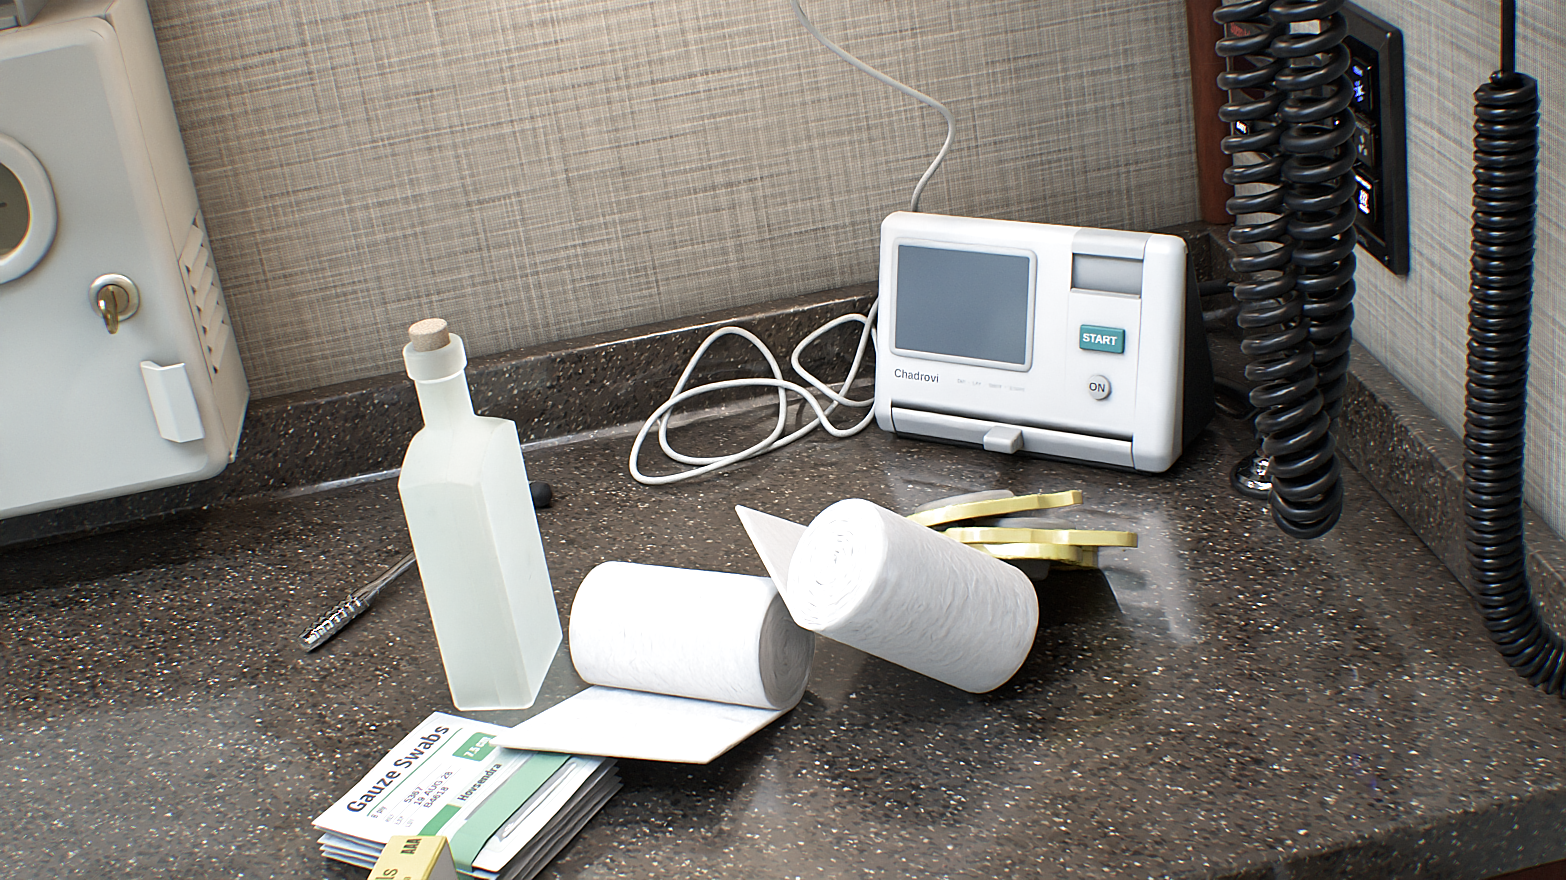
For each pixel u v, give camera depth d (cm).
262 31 114.1
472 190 119.7
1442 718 86.4
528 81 117.6
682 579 94.7
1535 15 80.6
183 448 110.7
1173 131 124.6
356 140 117.5
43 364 107.5
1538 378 87.3
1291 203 77.3
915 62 120.5
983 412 113.9
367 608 109.3
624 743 89.4
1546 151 82.2
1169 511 106.3
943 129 122.4
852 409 123.1
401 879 78.2
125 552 119.7
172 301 107.3
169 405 107.8
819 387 121.0
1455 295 94.6
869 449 117.9
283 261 119.8
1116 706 91.1
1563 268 82.8
